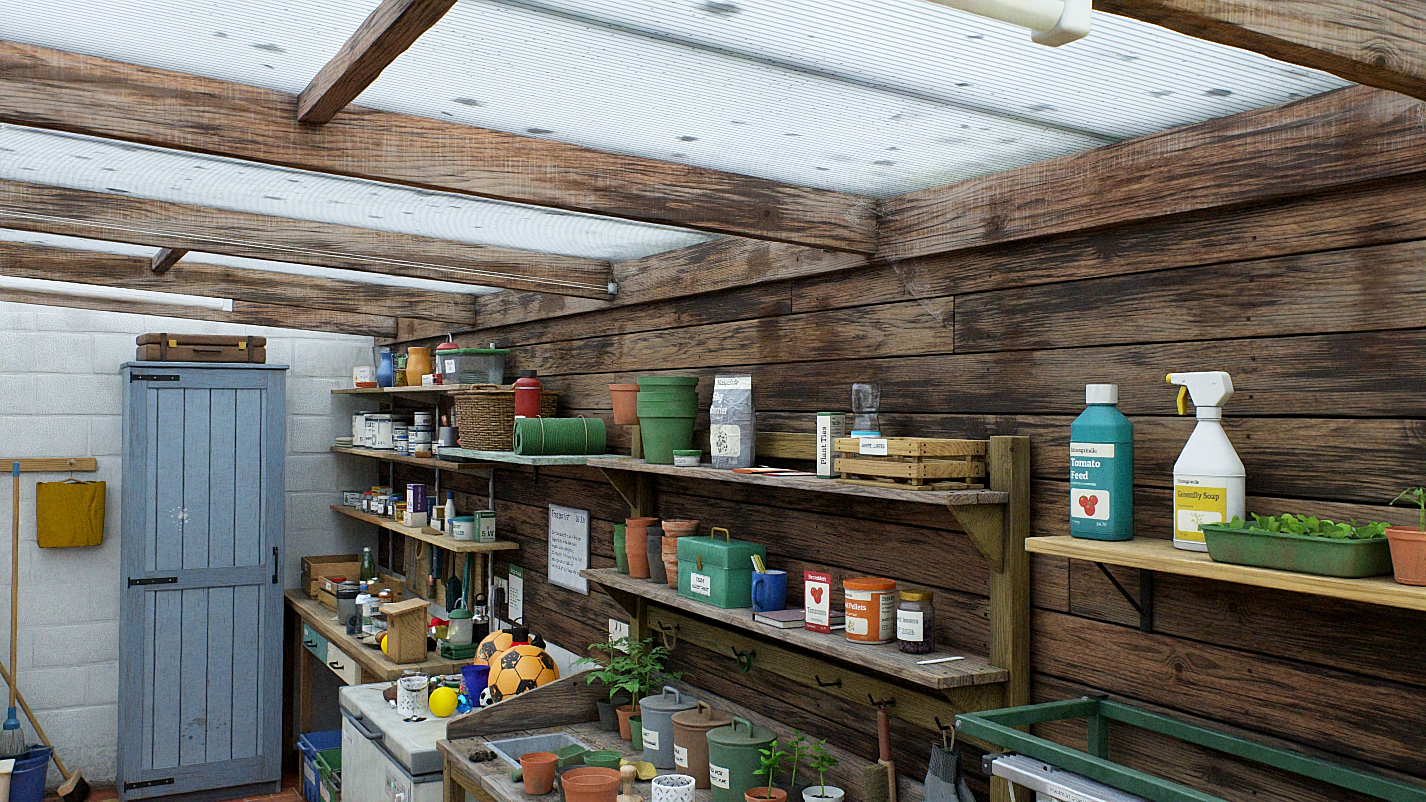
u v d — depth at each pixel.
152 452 5.779
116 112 2.057
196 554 5.863
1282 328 1.898
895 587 2.583
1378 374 1.765
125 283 4.616
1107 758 2.162
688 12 1.653
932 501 2.290
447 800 3.476
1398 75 1.370
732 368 3.368
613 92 2.053
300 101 2.154
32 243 4.477
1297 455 1.874
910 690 2.623
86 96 2.038
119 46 1.985
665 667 3.709
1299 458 1.871
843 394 2.908
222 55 1.993
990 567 2.368
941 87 1.916
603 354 4.127
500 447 4.252
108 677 6.149
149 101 2.080
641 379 3.383
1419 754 1.713
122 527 6.070
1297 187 1.842
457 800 3.473
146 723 5.766
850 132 2.213
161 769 5.788
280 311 6.064
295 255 3.537
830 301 2.959
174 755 5.820
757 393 3.252
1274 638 1.905
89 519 6.029
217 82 2.128
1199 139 1.995
